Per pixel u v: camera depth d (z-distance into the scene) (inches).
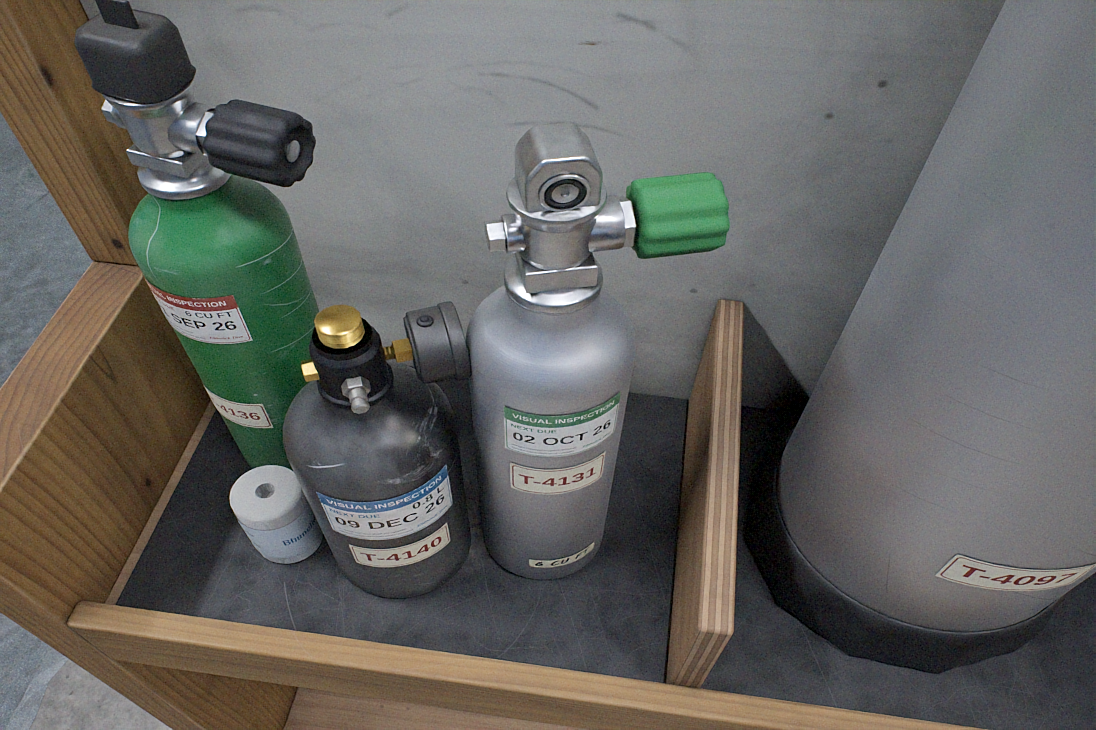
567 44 17.70
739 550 24.08
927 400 15.12
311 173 21.70
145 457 23.97
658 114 18.80
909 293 14.73
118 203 20.98
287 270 18.76
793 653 22.24
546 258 14.07
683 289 23.33
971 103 12.71
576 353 15.62
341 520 18.91
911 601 19.47
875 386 16.38
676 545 24.31
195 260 17.27
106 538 22.65
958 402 14.53
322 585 23.20
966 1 15.82
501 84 18.72
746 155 19.37
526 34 17.64
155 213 17.18
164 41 14.51
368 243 23.57
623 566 23.71
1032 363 12.99
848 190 19.79
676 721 20.75
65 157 19.63
